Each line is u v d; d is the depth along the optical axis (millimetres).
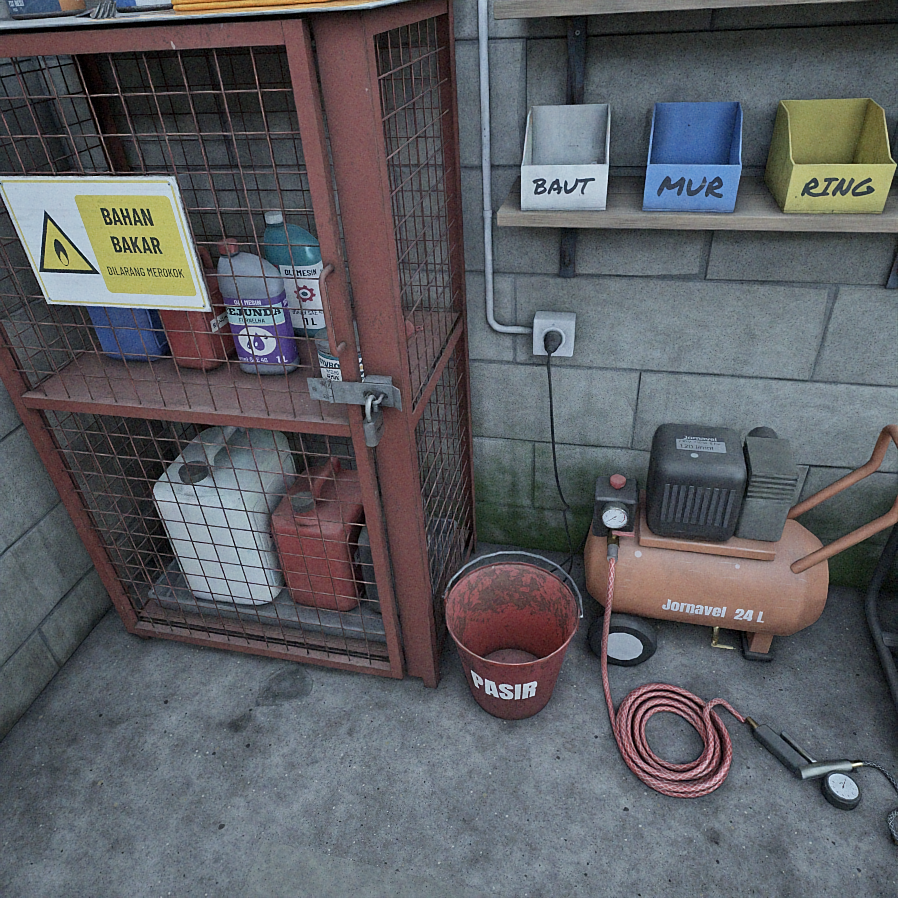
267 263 1185
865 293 1278
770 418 1469
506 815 1278
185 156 1402
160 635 1601
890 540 1480
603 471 1649
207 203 1484
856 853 1191
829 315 1319
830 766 1291
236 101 1342
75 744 1449
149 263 1016
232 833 1279
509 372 1552
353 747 1407
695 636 1586
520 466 1699
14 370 1219
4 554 1429
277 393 1219
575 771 1339
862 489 1516
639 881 1174
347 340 1007
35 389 1284
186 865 1238
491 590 1497
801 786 1291
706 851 1207
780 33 1083
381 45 1198
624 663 1516
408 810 1296
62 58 1377
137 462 1812
